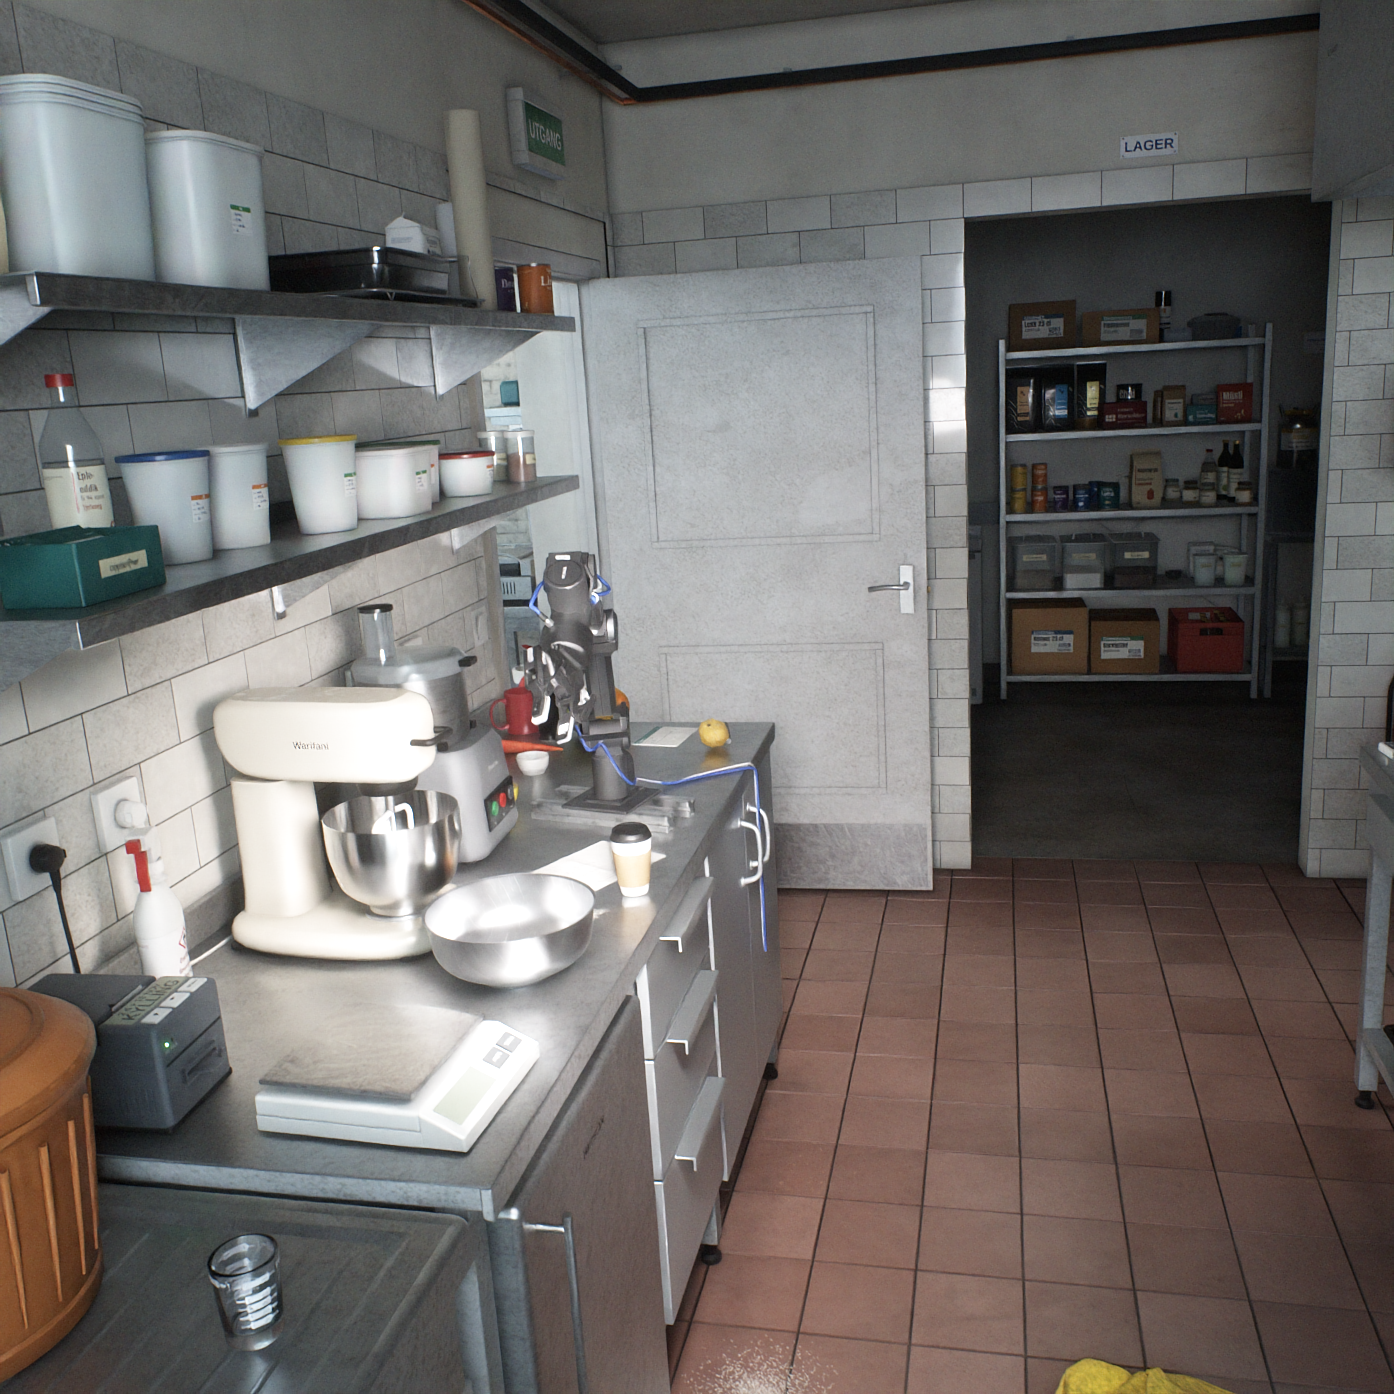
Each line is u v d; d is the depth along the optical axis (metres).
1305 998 3.468
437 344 2.865
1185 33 3.615
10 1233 1.101
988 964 3.770
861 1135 2.975
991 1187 2.762
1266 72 3.716
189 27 2.021
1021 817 4.944
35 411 1.683
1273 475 6.277
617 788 2.423
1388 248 3.751
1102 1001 3.518
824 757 4.253
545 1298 1.506
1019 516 6.335
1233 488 6.260
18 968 1.650
